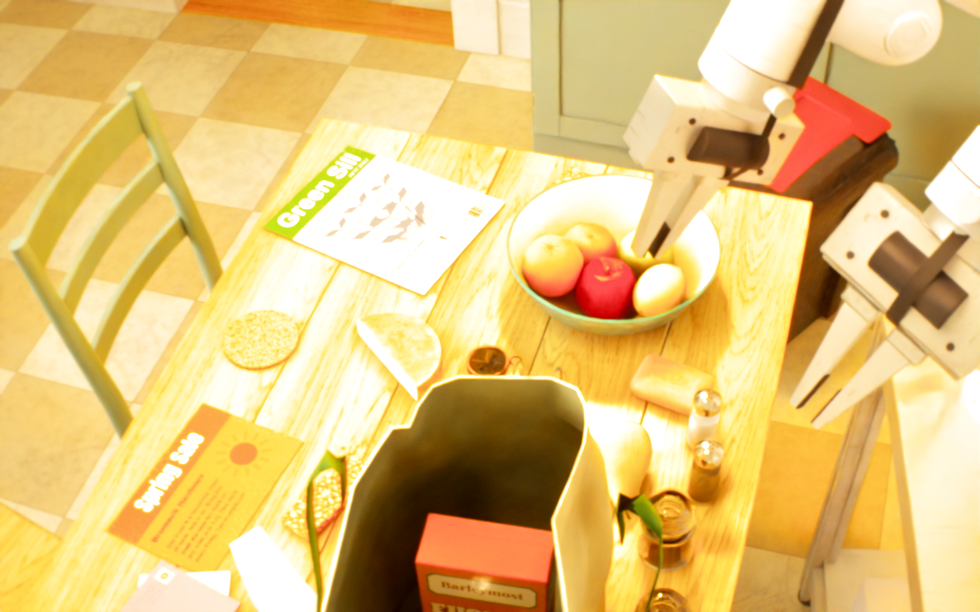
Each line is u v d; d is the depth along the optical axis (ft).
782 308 5.201
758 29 2.862
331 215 5.630
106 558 4.412
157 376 8.248
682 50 8.530
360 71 10.556
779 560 7.179
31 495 7.579
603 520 3.702
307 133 9.989
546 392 3.705
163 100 10.375
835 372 8.152
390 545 3.993
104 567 4.385
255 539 3.991
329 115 10.144
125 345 8.447
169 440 4.786
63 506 7.521
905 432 4.768
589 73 8.912
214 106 10.286
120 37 11.086
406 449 3.631
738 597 7.018
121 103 5.654
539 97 9.179
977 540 4.414
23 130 10.177
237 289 5.344
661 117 2.999
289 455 4.724
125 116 5.681
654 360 4.899
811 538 7.275
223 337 5.131
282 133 10.000
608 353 5.051
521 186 5.760
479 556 3.677
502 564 3.658
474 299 5.272
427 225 5.568
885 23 2.858
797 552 7.212
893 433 4.914
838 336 2.745
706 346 5.065
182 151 9.886
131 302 5.959
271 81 10.500
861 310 2.706
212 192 9.524
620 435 4.482
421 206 5.656
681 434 4.762
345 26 11.022
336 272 5.402
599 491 3.640
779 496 7.490
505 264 5.412
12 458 7.782
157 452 4.746
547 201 5.312
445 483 4.017
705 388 4.568
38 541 5.613
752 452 4.694
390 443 3.545
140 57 10.842
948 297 2.529
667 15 8.352
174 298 8.747
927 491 4.573
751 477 4.615
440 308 5.241
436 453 3.767
